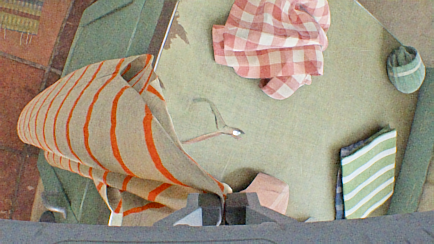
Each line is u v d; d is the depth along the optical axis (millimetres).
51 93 403
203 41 384
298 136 494
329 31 503
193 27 374
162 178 179
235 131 304
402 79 577
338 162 559
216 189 152
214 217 141
